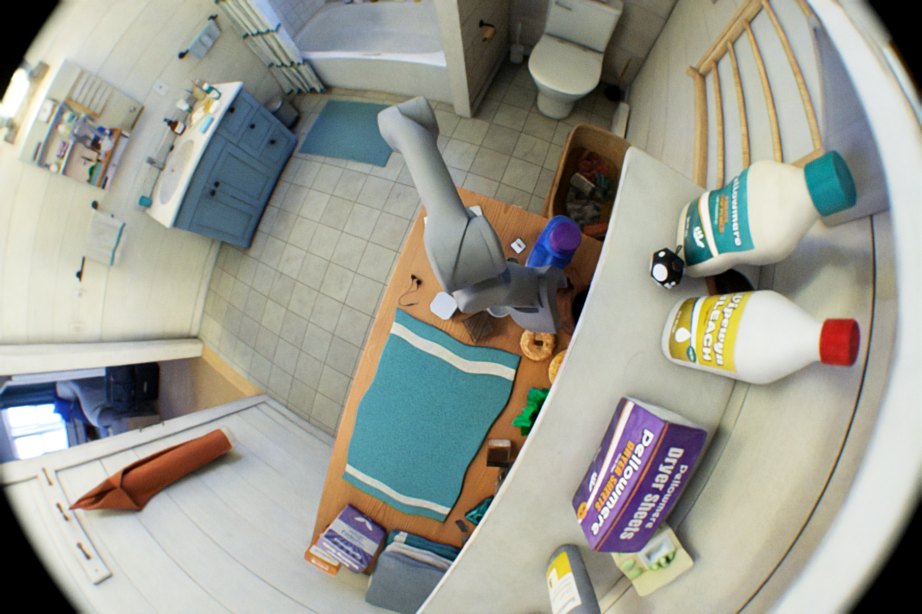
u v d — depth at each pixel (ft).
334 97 6.237
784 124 0.848
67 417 3.860
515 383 2.628
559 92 4.421
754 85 1.084
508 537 1.124
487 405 2.619
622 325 1.150
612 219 1.211
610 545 0.738
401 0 4.711
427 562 2.206
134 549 0.895
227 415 4.318
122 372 4.644
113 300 3.246
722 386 1.081
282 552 2.313
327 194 6.038
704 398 1.089
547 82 4.277
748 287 0.990
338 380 5.775
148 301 4.282
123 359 3.457
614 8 3.144
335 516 2.674
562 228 1.807
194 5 2.087
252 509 2.718
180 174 3.916
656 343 1.132
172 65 2.586
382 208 5.906
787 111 0.799
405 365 2.697
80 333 2.396
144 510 1.422
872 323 0.343
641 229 1.165
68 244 1.881
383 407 2.690
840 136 0.295
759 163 0.594
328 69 5.327
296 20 4.657
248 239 5.790
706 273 0.986
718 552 0.620
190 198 3.742
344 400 5.742
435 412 2.651
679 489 0.731
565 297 2.238
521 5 4.333
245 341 6.023
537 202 5.673
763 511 0.541
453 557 2.384
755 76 1.051
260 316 6.015
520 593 1.086
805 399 0.594
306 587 1.974
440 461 2.617
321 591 2.019
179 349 5.264
